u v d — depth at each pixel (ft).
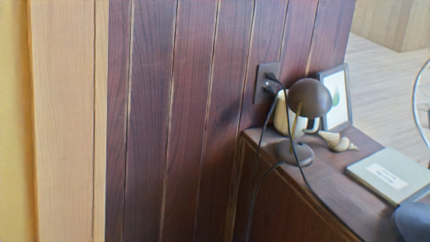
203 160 3.307
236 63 3.165
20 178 1.995
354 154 3.169
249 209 3.316
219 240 3.695
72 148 2.015
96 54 1.926
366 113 10.359
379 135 9.434
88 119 2.009
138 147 2.967
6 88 1.833
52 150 1.967
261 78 3.314
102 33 1.909
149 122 2.947
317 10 3.408
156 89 2.890
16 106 1.879
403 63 13.700
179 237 3.442
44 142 1.935
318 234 2.667
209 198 3.471
